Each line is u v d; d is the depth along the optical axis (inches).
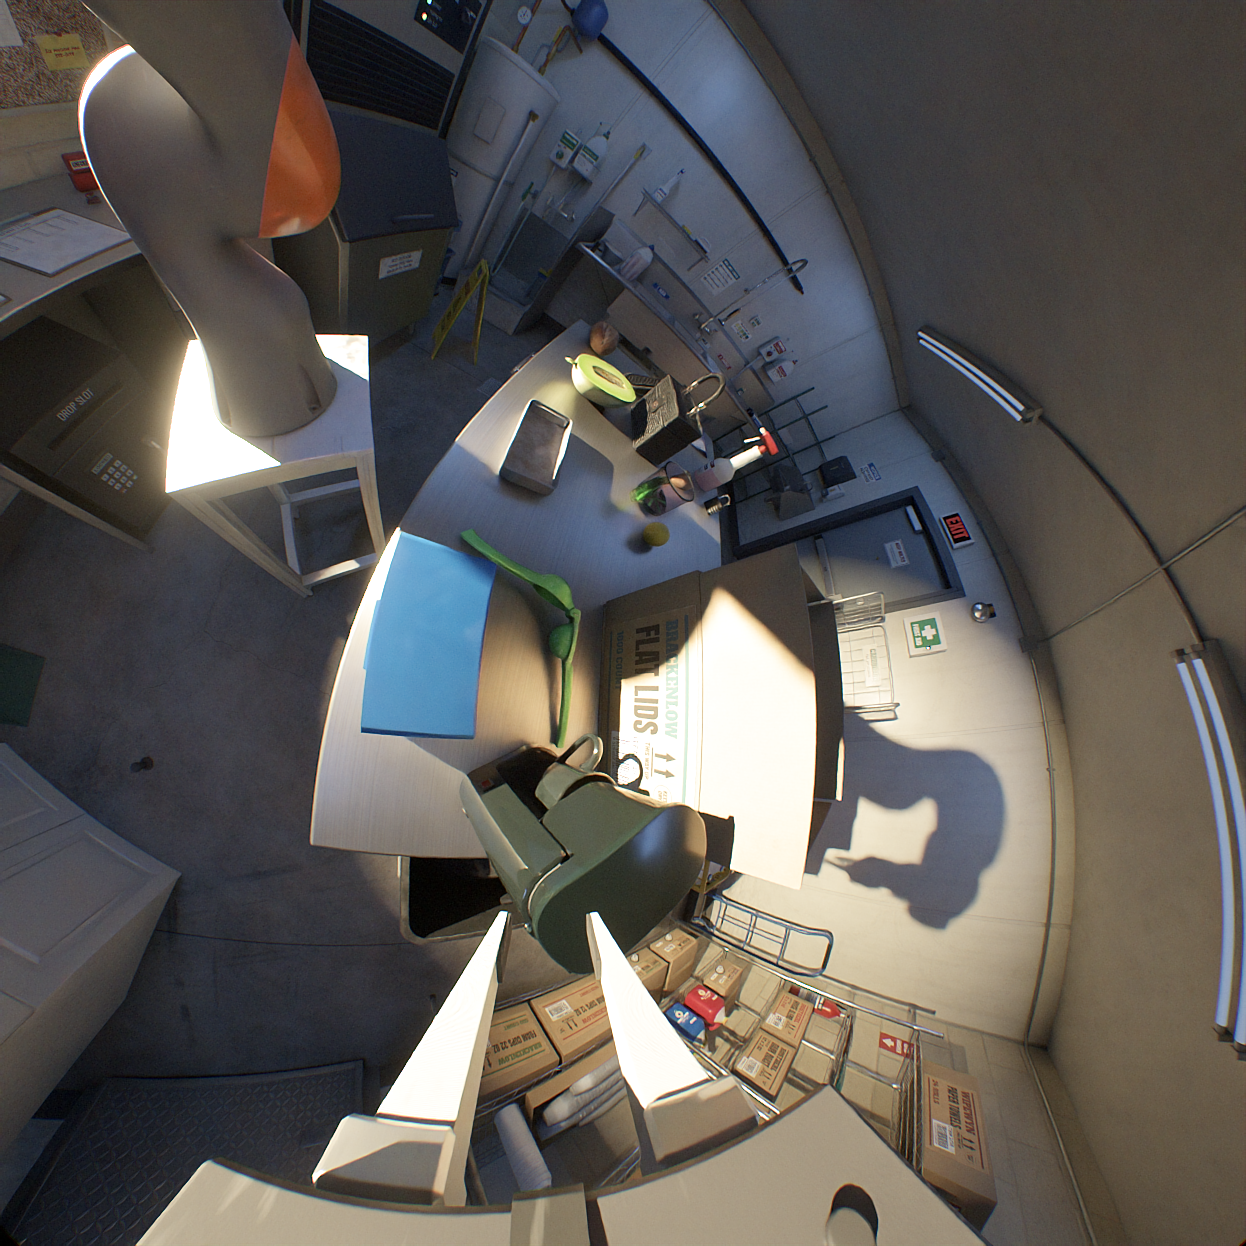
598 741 11.45
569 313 66.10
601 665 17.85
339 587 28.90
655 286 54.54
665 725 12.82
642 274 51.18
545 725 14.50
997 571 38.41
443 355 43.62
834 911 39.28
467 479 13.85
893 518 70.61
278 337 4.64
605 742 15.80
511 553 15.22
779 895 52.16
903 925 25.57
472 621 9.58
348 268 12.01
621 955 2.19
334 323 17.24
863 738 57.90
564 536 18.02
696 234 38.42
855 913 35.34
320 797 6.00
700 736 11.26
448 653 8.69
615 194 29.65
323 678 25.20
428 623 8.35
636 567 22.17
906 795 42.36
